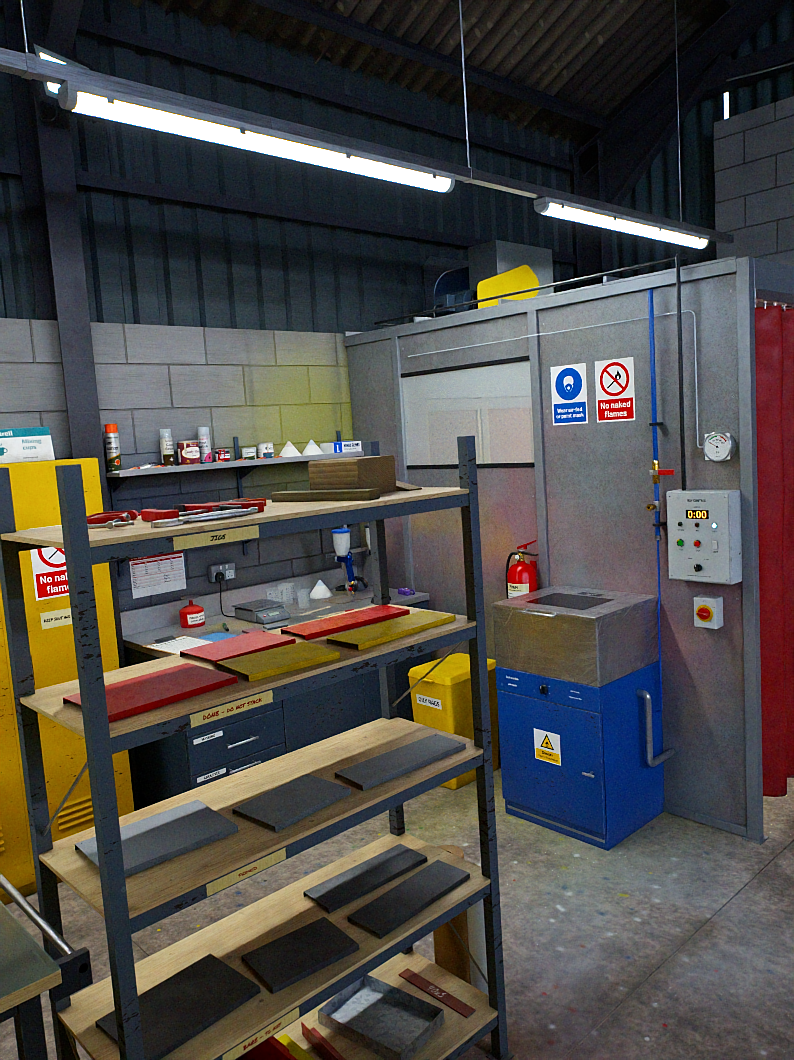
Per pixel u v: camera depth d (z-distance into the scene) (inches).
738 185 236.25
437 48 213.55
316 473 84.91
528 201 258.37
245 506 73.59
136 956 117.24
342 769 84.69
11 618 69.77
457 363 173.98
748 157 233.30
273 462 174.95
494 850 91.08
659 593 143.53
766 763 140.50
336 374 197.54
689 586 141.50
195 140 179.47
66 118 147.45
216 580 174.37
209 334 173.86
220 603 175.84
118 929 61.29
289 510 73.57
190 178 179.70
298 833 72.75
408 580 192.24
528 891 127.18
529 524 165.20
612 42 234.38
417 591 191.60
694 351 135.75
